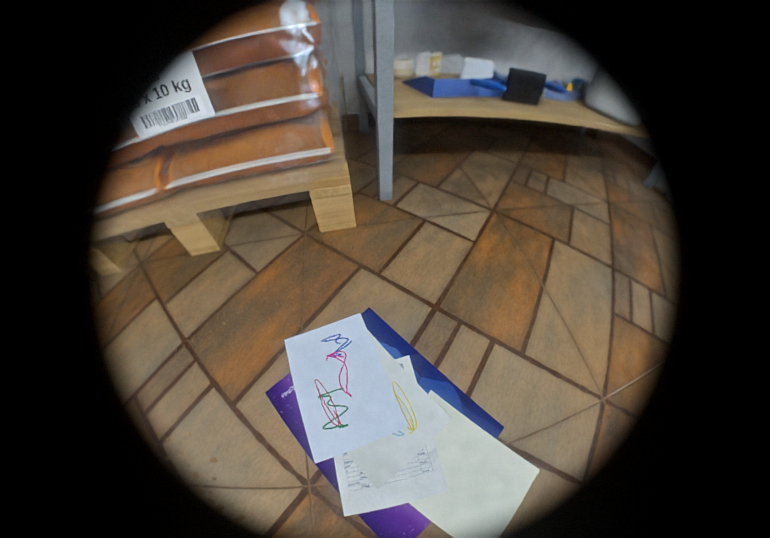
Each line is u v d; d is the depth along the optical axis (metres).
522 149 0.886
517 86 0.536
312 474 0.277
